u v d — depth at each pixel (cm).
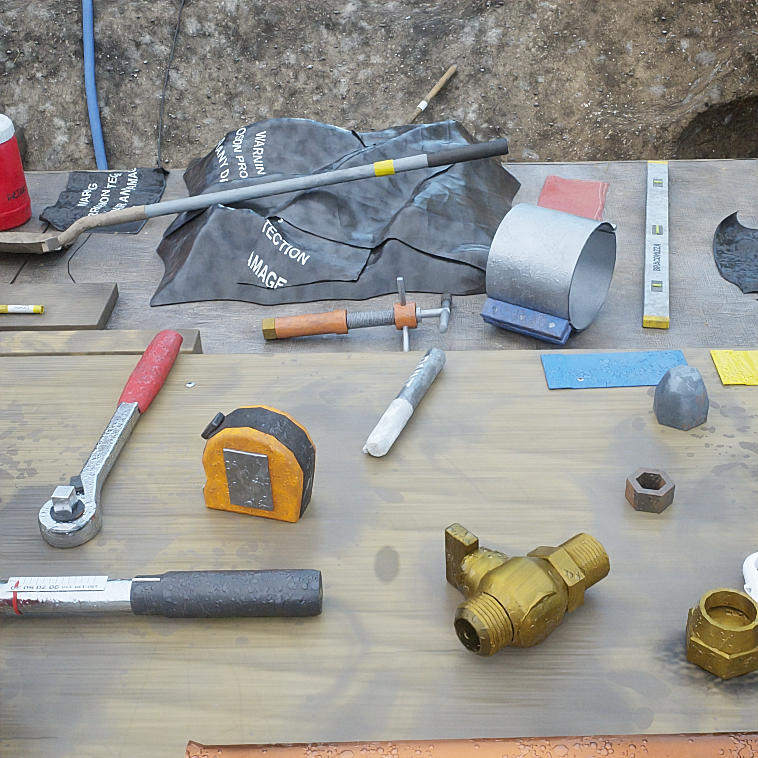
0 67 602.5
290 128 315.2
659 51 598.2
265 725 62.6
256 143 313.1
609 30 606.5
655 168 317.0
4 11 605.2
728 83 565.5
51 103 600.0
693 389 82.7
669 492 76.1
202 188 310.0
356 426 86.1
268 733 62.1
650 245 277.7
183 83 613.4
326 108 618.8
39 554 75.2
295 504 75.6
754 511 76.1
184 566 73.7
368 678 65.1
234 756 57.3
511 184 310.3
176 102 608.5
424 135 304.0
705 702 62.8
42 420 88.3
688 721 61.8
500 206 293.9
